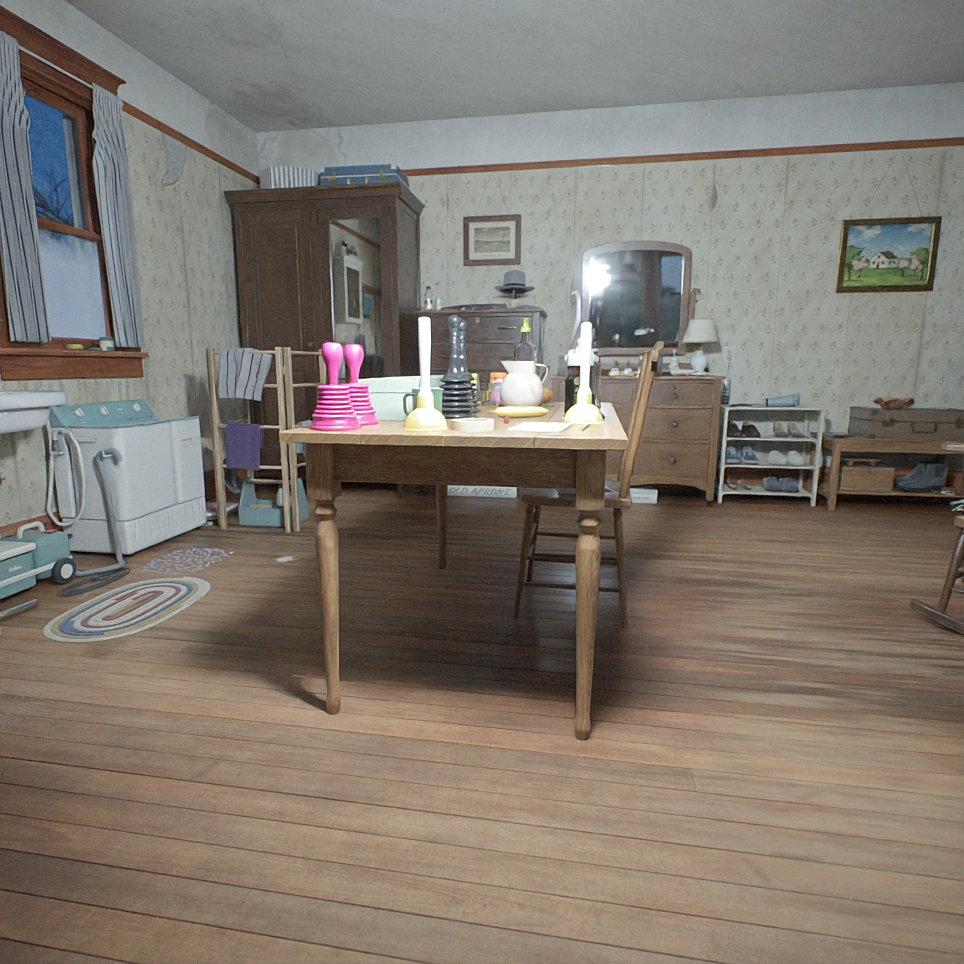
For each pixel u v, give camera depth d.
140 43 3.457
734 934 1.030
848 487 4.113
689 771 1.445
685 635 2.175
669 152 4.292
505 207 4.546
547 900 1.096
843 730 1.607
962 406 4.244
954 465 4.316
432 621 2.295
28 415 2.458
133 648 2.076
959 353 4.192
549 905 1.085
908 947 1.009
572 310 4.588
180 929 1.039
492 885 1.128
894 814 1.307
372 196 4.121
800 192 4.193
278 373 3.363
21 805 1.333
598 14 3.174
